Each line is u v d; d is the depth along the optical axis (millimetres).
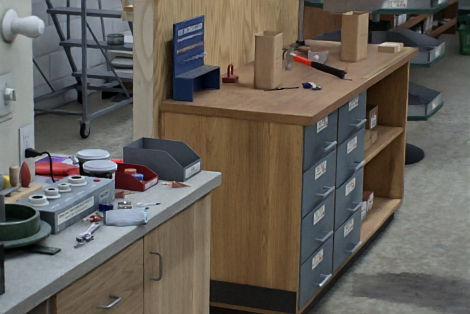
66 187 3368
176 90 4893
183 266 3707
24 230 3038
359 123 5322
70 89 9069
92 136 8210
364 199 6183
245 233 4869
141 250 3406
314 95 5051
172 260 3622
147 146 3891
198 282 3836
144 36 4837
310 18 9146
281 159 4748
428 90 7840
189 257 3745
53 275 2906
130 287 3362
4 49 3475
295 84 5276
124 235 3219
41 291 2827
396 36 7559
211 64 5375
